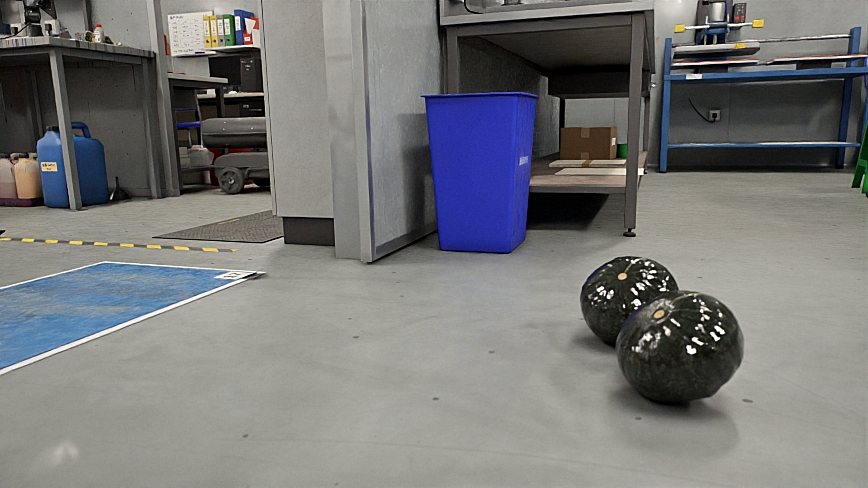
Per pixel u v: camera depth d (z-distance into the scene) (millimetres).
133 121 3892
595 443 802
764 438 807
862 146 3584
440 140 1964
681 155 5591
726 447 786
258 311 1413
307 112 2097
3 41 3176
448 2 2327
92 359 1134
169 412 914
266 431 851
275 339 1223
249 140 4080
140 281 1698
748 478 717
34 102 4054
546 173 2887
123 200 3765
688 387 851
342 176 1920
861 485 699
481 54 3113
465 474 737
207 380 1029
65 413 918
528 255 1960
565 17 2174
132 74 3826
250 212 3107
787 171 4925
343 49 1840
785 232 2272
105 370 1081
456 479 727
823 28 5066
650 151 5668
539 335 1216
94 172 3533
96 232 2577
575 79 4129
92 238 2433
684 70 5453
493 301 1457
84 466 771
